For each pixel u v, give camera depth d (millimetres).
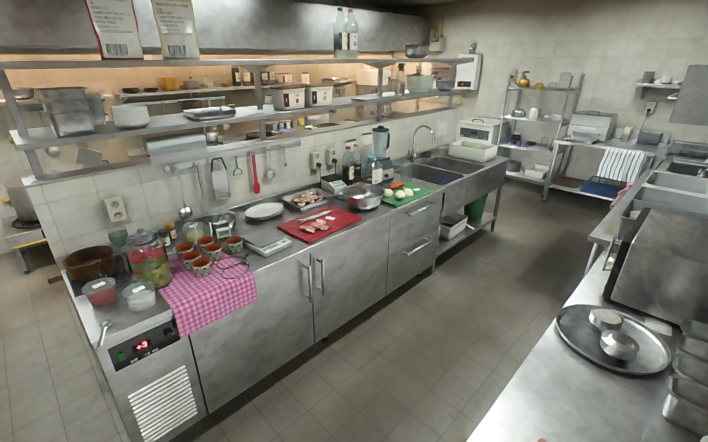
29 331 2557
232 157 2199
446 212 2996
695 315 1311
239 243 1857
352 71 6054
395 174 3146
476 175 3182
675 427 997
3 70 1437
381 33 5114
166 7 1875
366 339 2474
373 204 2330
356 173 2870
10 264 3390
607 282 1492
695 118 2986
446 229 3348
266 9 3825
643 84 4052
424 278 3153
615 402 1070
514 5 4960
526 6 4860
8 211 3415
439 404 2009
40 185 1592
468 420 1920
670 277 1332
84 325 1372
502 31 5166
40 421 1923
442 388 2106
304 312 2082
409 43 5600
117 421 1921
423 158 3644
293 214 2335
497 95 5478
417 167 3466
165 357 1537
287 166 2522
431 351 2371
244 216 2308
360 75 5985
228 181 2193
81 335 2518
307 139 2577
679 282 1317
